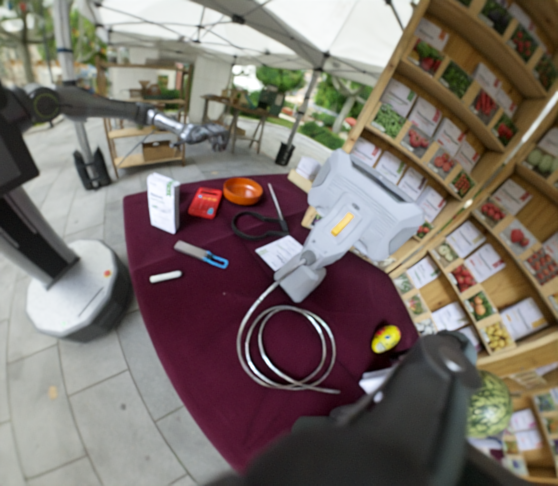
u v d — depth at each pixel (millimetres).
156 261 266
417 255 381
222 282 289
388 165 329
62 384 280
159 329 195
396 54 147
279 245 395
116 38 1050
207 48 2194
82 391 318
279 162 2812
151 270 251
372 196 181
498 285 186
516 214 153
